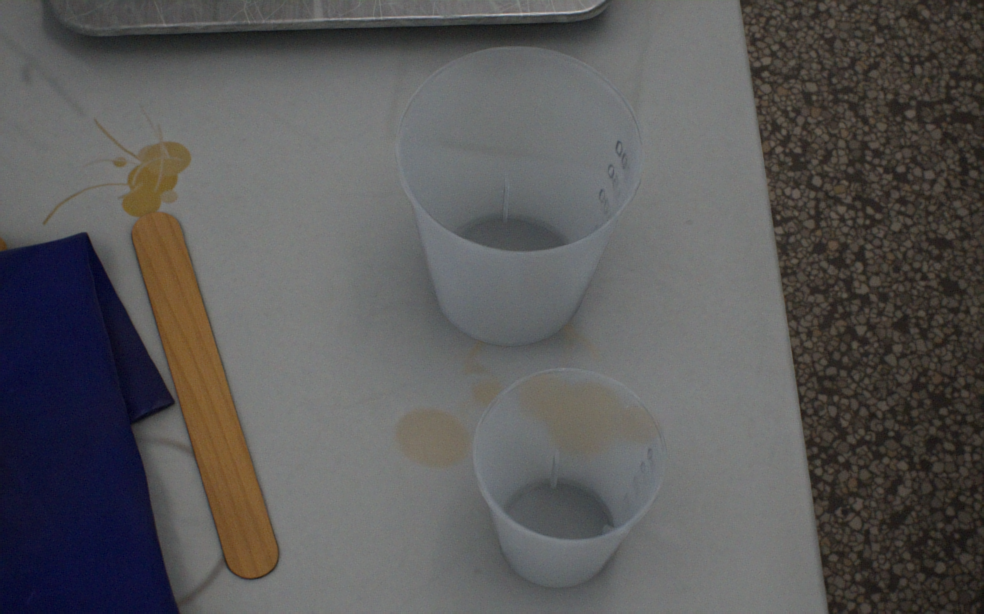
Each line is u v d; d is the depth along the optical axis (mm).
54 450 700
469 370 729
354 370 728
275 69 789
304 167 768
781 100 1837
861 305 1737
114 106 778
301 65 791
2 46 790
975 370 1711
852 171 1803
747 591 692
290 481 706
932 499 1652
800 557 699
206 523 697
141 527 683
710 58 799
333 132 776
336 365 728
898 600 1608
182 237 750
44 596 679
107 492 692
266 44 795
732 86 793
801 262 1756
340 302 741
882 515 1643
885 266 1757
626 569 695
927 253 1765
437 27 802
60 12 777
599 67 795
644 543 699
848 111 1834
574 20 788
